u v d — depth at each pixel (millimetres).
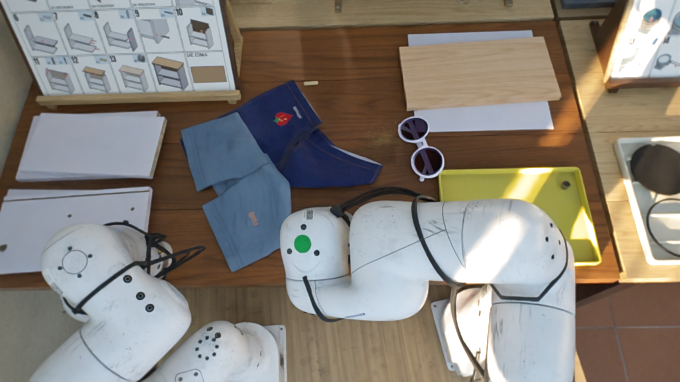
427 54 998
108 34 907
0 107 955
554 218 850
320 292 495
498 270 394
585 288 1189
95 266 438
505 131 933
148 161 904
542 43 997
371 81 997
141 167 899
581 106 952
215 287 849
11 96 987
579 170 871
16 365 984
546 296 432
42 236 849
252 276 832
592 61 994
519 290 442
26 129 983
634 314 1541
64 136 936
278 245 845
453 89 958
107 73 956
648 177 864
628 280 814
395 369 858
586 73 982
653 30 890
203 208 888
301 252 502
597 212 855
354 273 473
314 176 884
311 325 897
